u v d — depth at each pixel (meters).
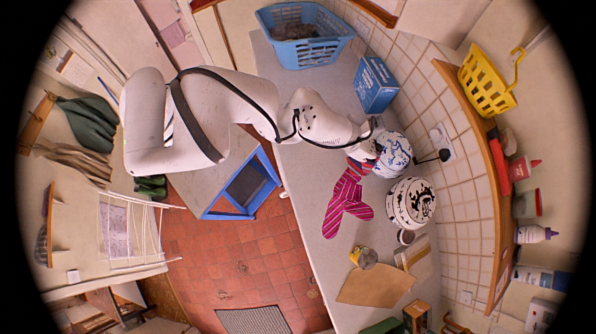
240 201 1.221
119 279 0.490
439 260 0.580
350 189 0.644
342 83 0.781
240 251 1.428
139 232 1.086
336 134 0.354
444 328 0.359
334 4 0.702
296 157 0.684
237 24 0.812
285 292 1.345
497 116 0.199
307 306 1.311
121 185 0.964
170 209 1.487
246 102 0.223
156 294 1.176
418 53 0.419
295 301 1.322
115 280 0.435
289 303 1.315
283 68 0.800
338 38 0.573
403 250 0.562
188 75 0.154
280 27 0.799
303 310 1.298
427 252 0.556
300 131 0.354
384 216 0.636
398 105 0.698
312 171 0.673
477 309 0.207
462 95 0.212
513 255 0.117
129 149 0.139
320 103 0.346
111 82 0.476
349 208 0.638
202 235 1.445
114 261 0.539
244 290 1.334
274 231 1.483
